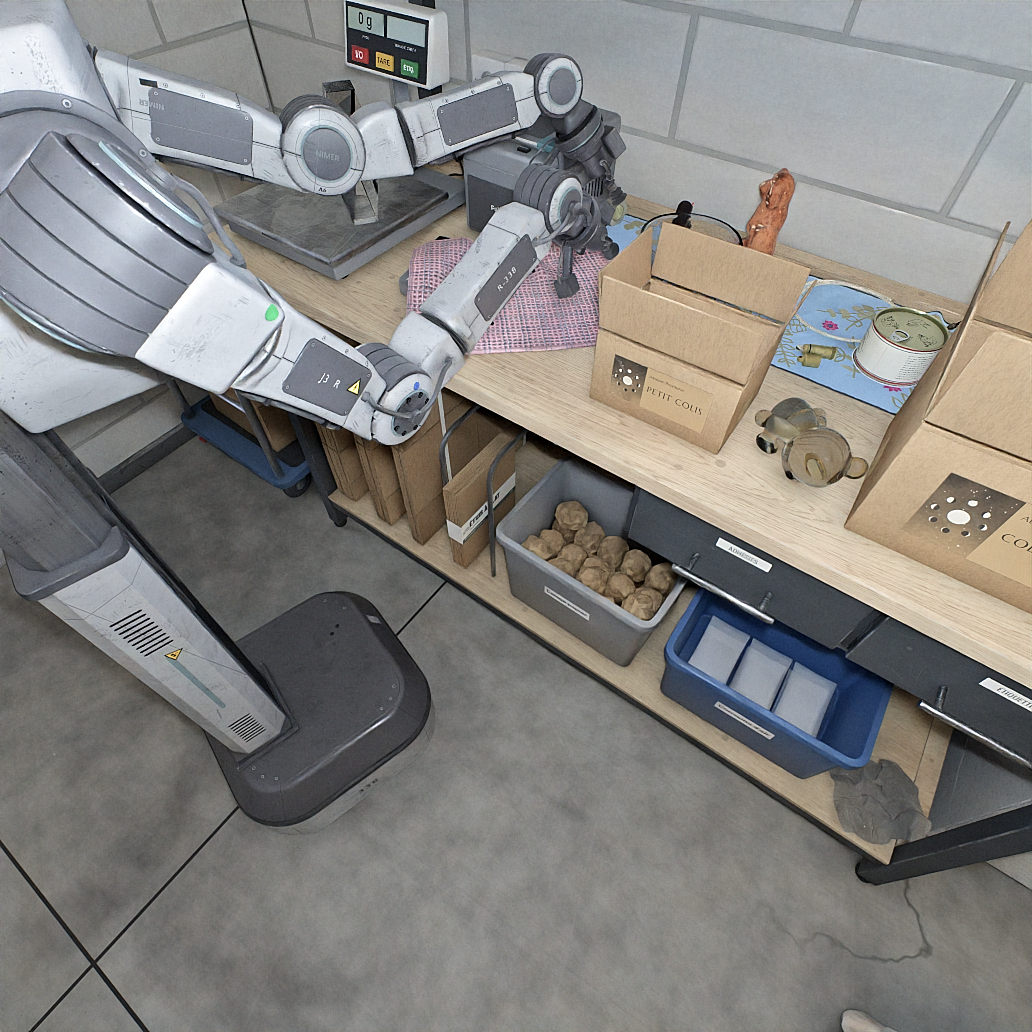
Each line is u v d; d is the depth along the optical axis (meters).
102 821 1.344
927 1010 1.157
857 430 0.835
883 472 0.658
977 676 0.708
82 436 1.759
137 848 1.313
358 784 1.245
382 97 1.500
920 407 0.653
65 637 1.611
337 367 0.548
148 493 1.911
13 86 0.355
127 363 0.503
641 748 1.449
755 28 0.973
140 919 1.236
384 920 1.238
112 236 0.327
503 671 1.563
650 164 1.216
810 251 1.144
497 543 1.612
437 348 0.662
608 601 1.202
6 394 0.458
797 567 0.730
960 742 1.410
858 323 0.982
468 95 0.739
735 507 0.751
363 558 1.770
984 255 0.990
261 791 1.144
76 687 1.529
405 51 1.034
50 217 0.317
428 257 1.027
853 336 0.961
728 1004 1.161
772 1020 1.147
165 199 0.344
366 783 1.271
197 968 1.188
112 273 0.335
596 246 0.814
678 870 1.295
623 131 1.206
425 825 1.344
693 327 0.691
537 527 1.480
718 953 1.209
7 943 1.210
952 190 0.961
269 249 1.107
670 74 1.089
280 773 1.161
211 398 1.867
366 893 1.266
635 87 1.139
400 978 1.181
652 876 1.288
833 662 1.334
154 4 1.415
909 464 0.629
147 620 0.778
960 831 1.003
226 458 2.004
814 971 1.192
